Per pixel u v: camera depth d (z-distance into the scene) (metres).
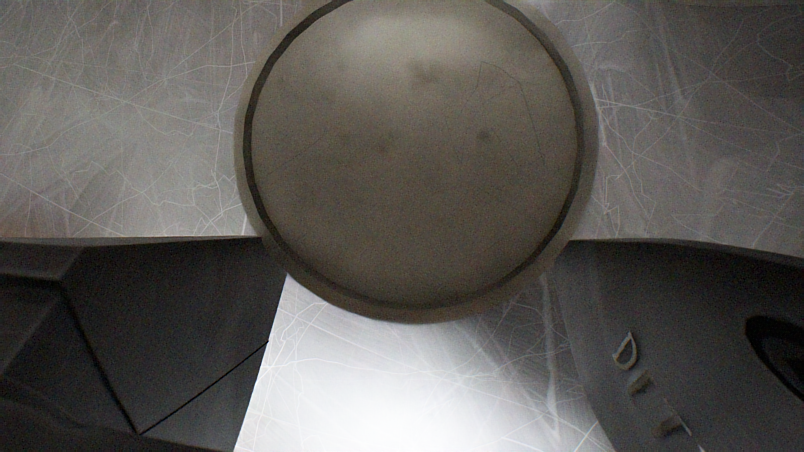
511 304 0.179
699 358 0.056
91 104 0.285
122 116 0.274
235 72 0.252
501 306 0.180
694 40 0.173
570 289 0.102
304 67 0.127
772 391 0.050
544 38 0.104
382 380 0.189
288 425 0.198
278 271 0.129
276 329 0.211
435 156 0.110
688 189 0.162
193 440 0.076
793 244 0.153
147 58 0.277
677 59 0.174
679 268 0.056
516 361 0.172
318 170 0.120
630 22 0.185
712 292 0.052
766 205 0.156
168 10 0.280
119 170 0.265
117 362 0.058
